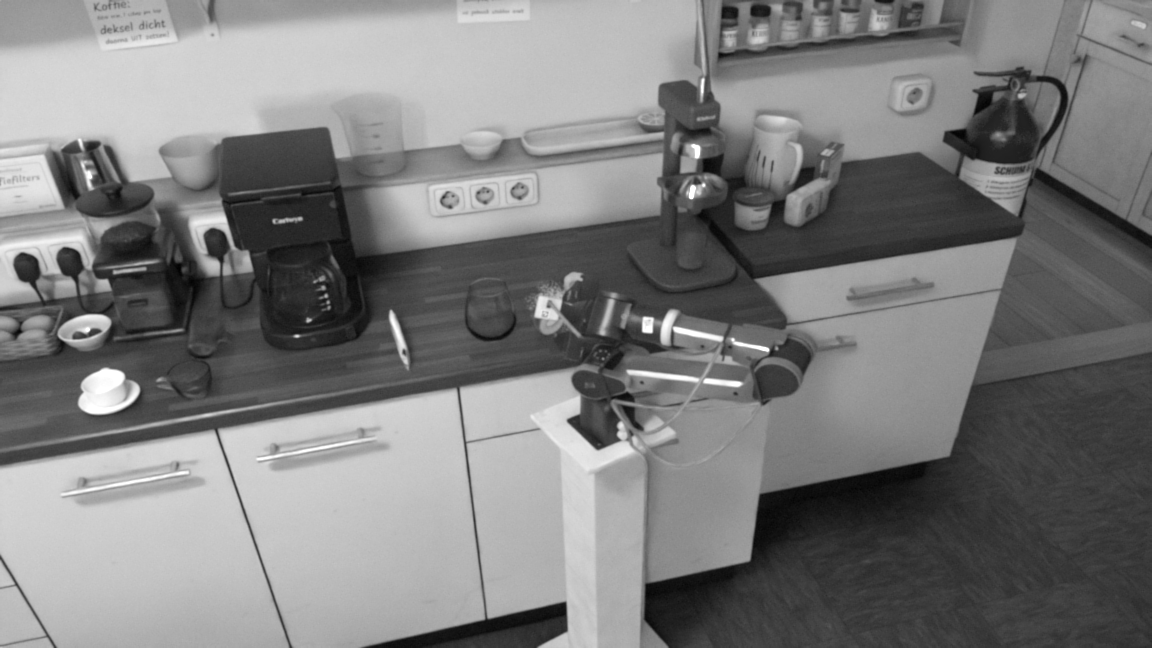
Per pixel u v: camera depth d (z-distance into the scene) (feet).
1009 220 6.564
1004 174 7.230
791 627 7.129
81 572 5.469
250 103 6.024
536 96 6.477
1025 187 7.399
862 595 7.364
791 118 7.101
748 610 7.267
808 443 7.422
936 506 8.142
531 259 6.282
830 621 7.167
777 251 6.288
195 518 5.443
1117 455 8.620
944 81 7.251
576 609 5.867
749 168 6.821
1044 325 10.390
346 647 6.469
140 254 5.400
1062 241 11.936
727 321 5.597
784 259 6.206
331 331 5.410
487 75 6.302
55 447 4.862
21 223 5.660
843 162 7.446
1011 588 7.385
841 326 6.743
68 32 5.517
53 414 5.016
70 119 5.809
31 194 5.695
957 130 7.527
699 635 7.086
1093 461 8.562
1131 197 11.553
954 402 7.565
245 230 4.944
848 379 7.095
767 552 7.747
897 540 7.828
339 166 6.256
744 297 5.817
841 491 8.271
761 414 6.136
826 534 7.899
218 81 5.896
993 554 7.679
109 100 5.801
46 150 5.640
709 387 4.393
